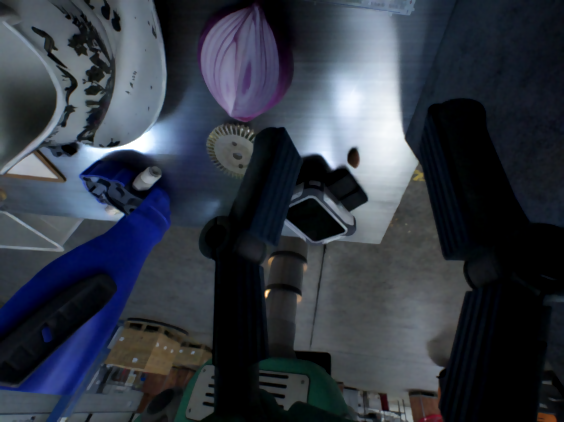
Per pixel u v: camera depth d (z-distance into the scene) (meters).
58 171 0.342
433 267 2.069
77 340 0.210
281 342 0.582
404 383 7.968
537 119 0.091
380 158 0.256
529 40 0.097
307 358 0.663
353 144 0.247
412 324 3.288
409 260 2.032
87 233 2.427
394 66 0.189
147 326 5.421
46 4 0.127
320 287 2.718
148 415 0.557
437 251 1.878
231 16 0.141
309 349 5.588
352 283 2.527
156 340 5.187
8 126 0.188
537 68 0.092
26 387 0.178
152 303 4.217
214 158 0.278
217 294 0.064
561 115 0.082
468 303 0.056
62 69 0.145
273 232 0.082
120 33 0.190
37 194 0.397
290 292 0.678
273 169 0.078
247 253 0.077
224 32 0.144
